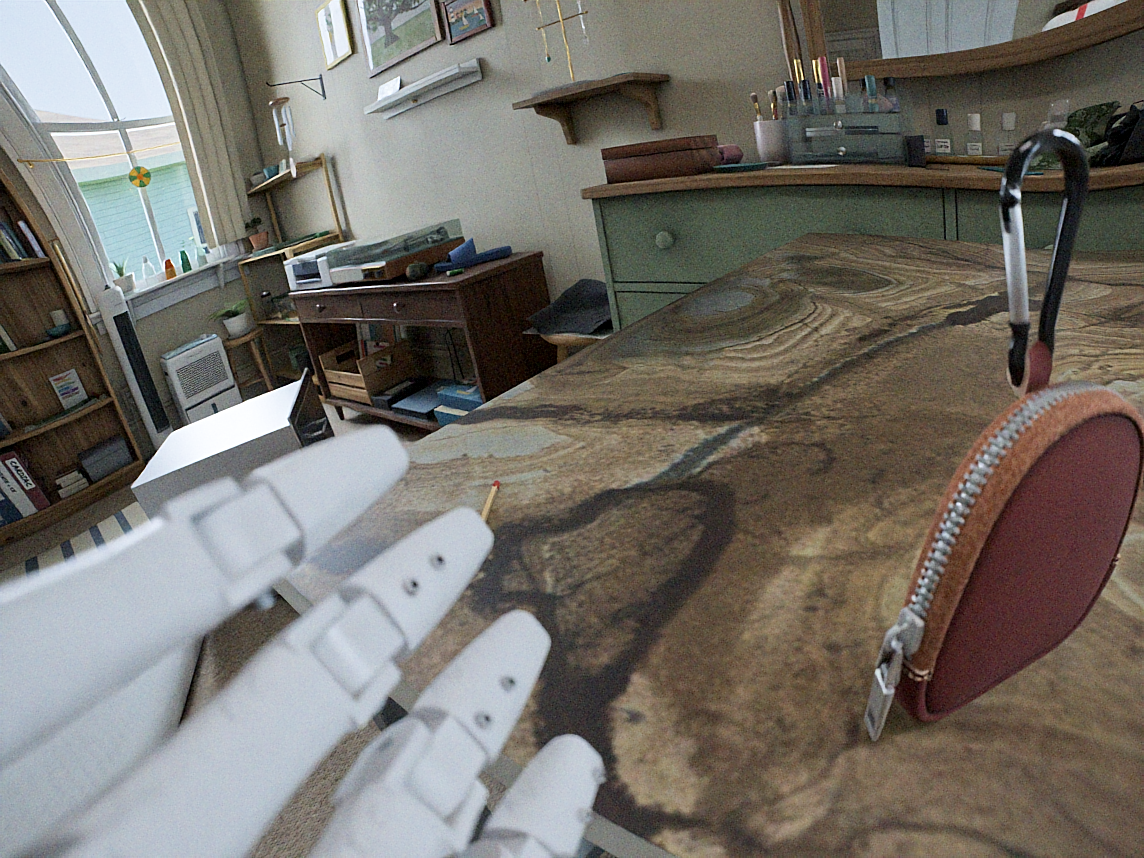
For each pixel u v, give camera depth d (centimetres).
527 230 193.9
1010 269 10.0
